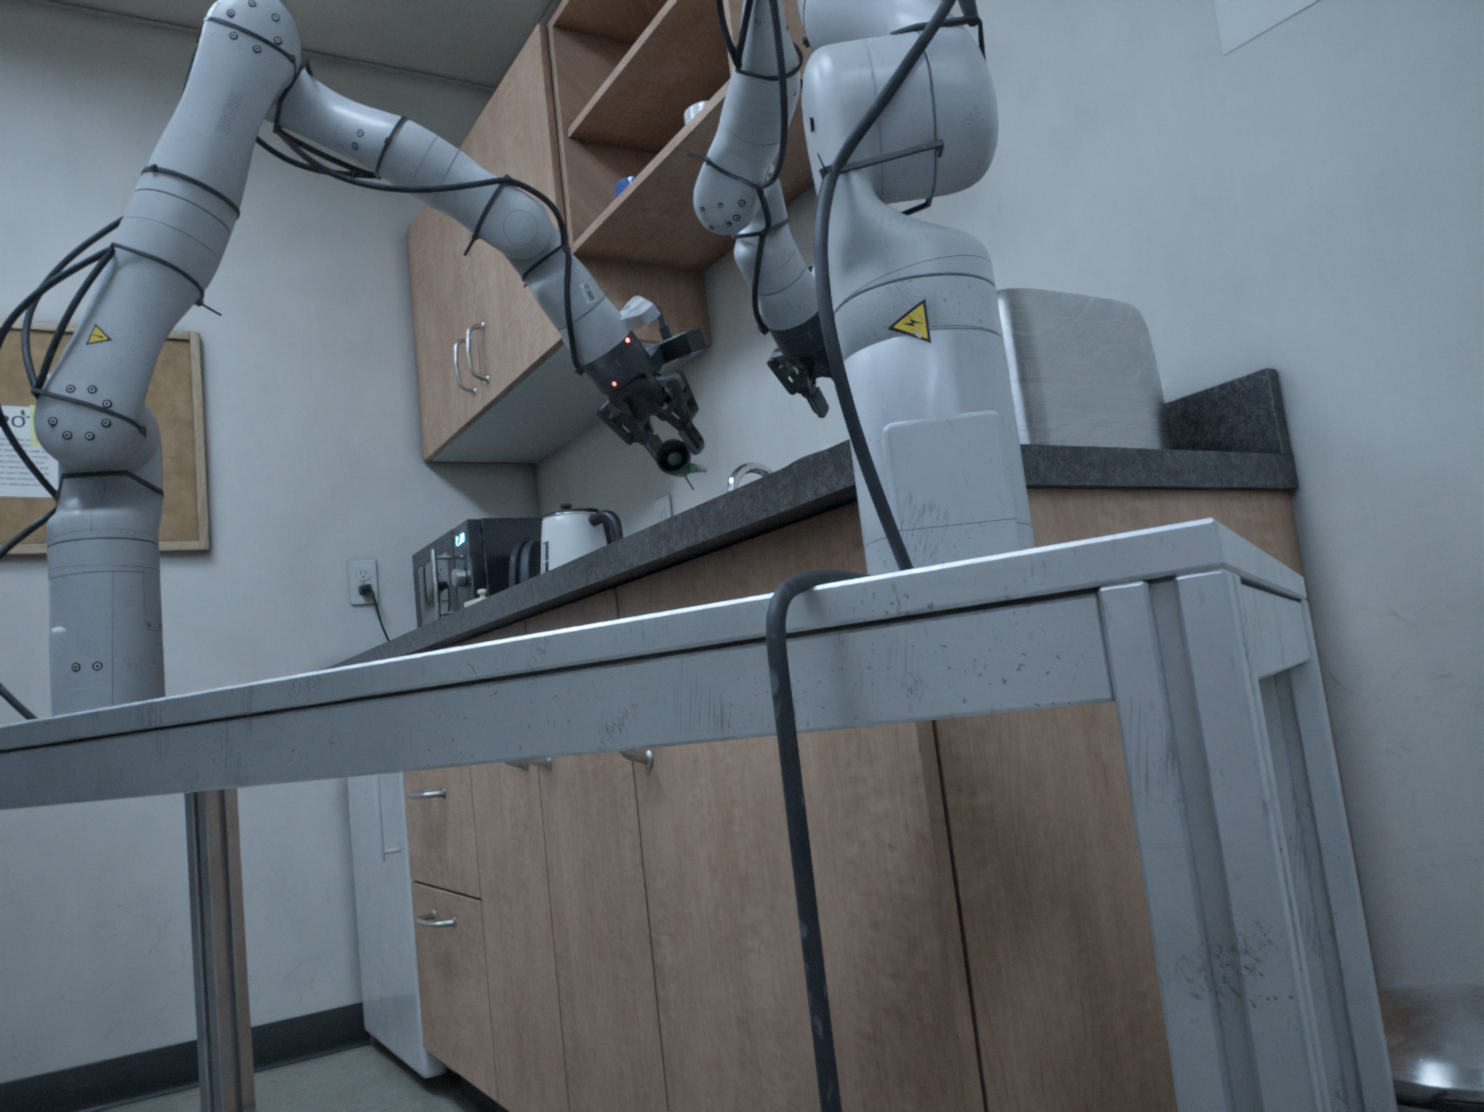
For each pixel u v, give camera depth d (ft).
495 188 3.929
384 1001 8.027
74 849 7.954
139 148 9.029
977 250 1.966
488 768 5.918
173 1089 7.987
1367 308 3.787
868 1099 3.173
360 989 8.783
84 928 7.900
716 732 1.429
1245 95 4.151
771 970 3.594
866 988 3.169
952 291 1.918
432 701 1.687
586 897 4.853
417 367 9.869
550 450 9.896
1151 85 4.505
